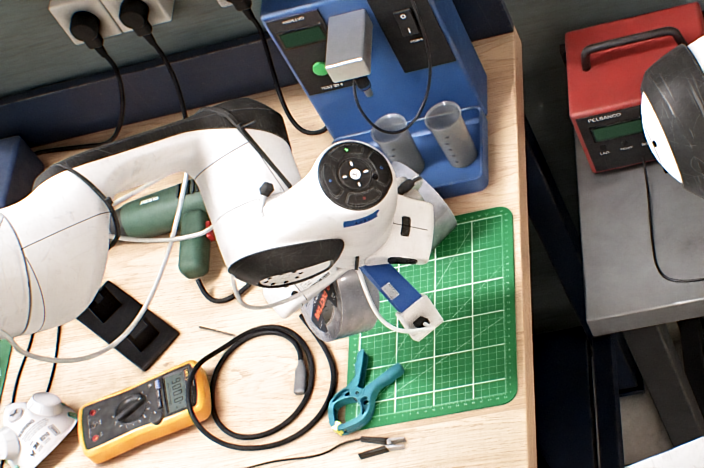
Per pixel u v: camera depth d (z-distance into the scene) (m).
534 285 2.678
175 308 2.021
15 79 2.239
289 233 1.385
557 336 2.665
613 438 2.510
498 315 1.840
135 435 1.872
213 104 2.236
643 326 1.957
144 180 1.390
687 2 2.128
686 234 1.975
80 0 2.051
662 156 0.993
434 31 1.906
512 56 2.095
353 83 1.888
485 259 1.898
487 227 1.927
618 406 2.572
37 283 1.239
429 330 1.506
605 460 2.490
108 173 1.327
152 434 1.877
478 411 1.771
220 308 1.996
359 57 1.823
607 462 2.487
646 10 2.139
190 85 2.202
